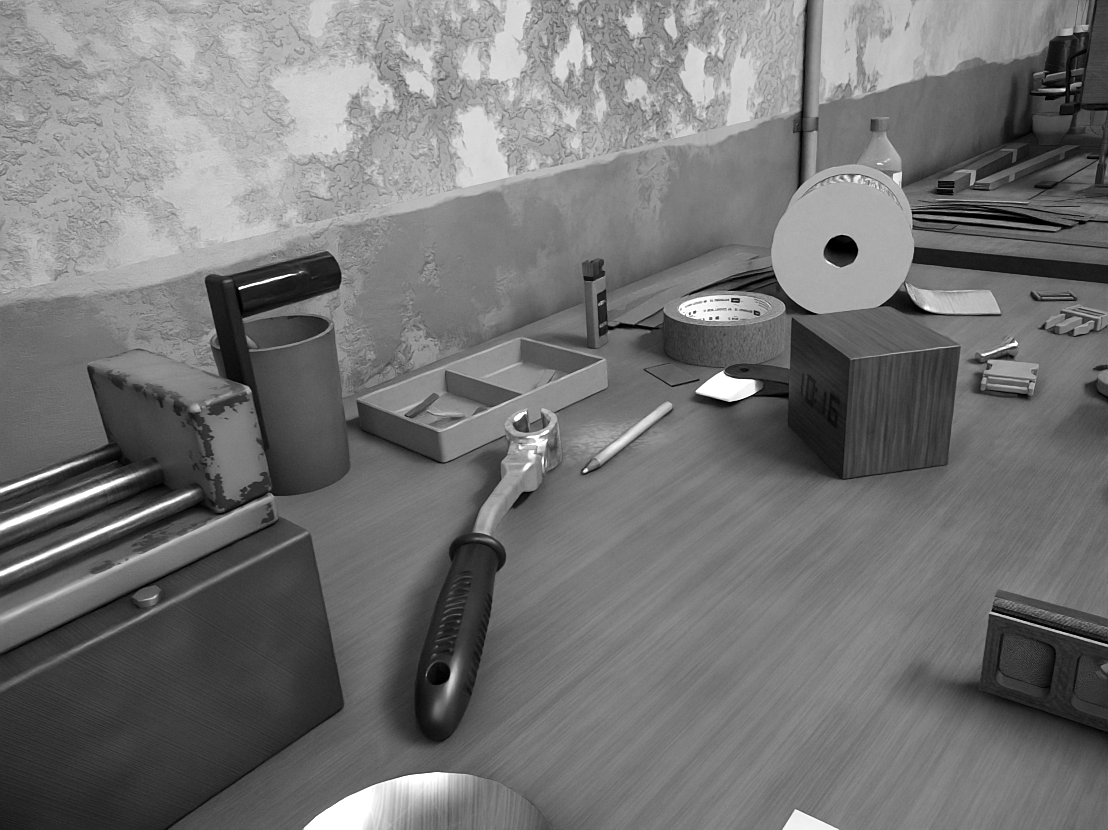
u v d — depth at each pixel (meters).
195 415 0.333
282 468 0.583
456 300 0.832
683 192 1.068
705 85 1.055
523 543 0.517
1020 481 0.546
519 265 0.885
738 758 0.359
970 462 0.572
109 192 0.586
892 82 1.432
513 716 0.388
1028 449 0.583
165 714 0.333
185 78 0.607
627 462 0.603
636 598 0.461
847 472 0.560
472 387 0.708
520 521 0.540
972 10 1.615
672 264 1.083
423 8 0.737
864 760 0.354
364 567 0.505
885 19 1.367
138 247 0.607
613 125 0.947
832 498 0.541
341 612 0.467
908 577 0.463
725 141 1.112
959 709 0.376
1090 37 1.273
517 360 0.782
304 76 0.671
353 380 0.764
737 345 0.743
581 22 0.878
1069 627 0.354
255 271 0.384
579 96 0.898
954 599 0.444
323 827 0.315
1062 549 0.477
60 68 0.550
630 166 0.983
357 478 0.608
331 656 0.386
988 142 1.829
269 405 0.563
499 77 0.814
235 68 0.631
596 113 0.923
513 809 0.318
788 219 0.831
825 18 1.231
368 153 0.727
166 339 0.635
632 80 0.954
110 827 0.326
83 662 0.305
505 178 0.846
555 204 0.905
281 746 0.376
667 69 0.995
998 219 1.258
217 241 0.647
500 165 0.838
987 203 1.275
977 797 0.334
